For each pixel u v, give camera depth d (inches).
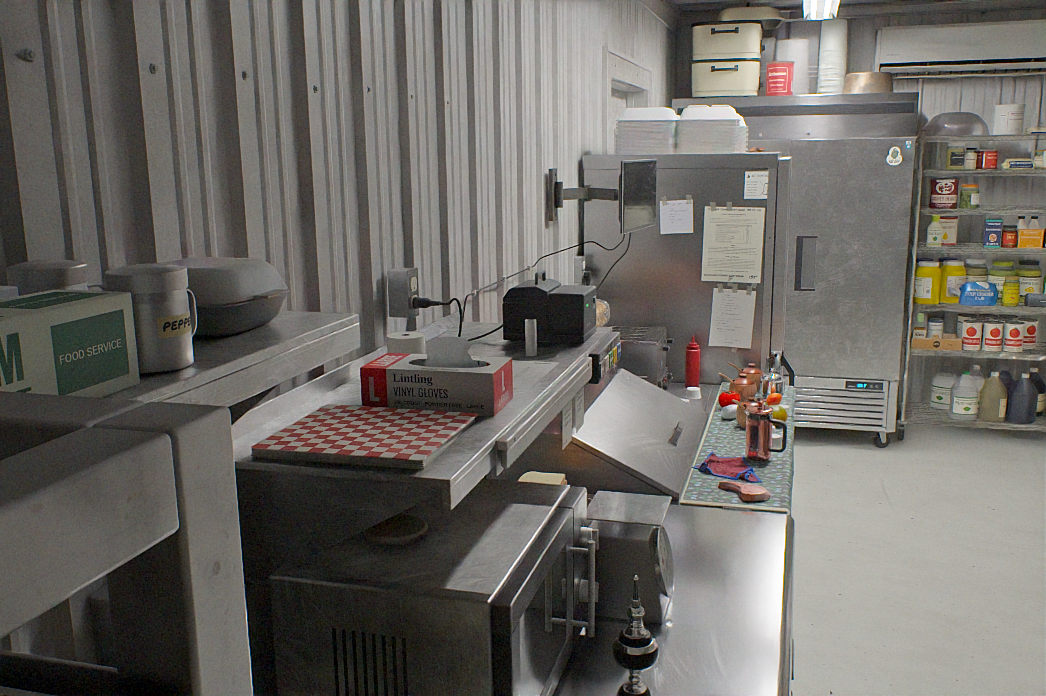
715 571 82.92
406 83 83.14
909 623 147.35
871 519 188.48
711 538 89.93
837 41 227.79
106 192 48.51
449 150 95.52
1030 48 224.68
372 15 77.07
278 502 58.29
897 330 222.36
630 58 183.57
